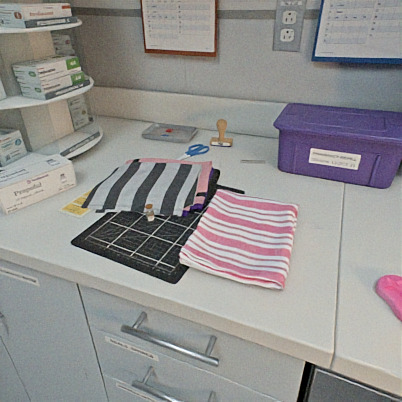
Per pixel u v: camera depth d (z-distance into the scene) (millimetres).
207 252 539
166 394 616
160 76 1062
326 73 882
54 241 600
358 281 509
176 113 1070
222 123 906
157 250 569
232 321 456
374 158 701
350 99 891
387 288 485
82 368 787
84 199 713
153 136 984
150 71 1067
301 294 488
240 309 467
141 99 1094
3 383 1039
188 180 724
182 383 649
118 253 565
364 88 867
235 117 1002
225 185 758
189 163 791
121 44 1060
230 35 924
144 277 521
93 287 546
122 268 539
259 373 540
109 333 665
